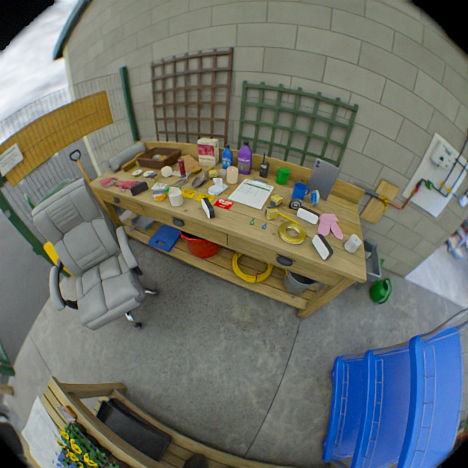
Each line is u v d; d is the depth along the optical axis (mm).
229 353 1170
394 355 636
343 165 1167
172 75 1022
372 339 1170
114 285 915
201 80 1046
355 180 1201
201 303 1421
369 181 1136
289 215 934
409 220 1126
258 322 1333
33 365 710
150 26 595
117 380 924
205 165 1278
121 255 1098
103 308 820
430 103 388
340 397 766
